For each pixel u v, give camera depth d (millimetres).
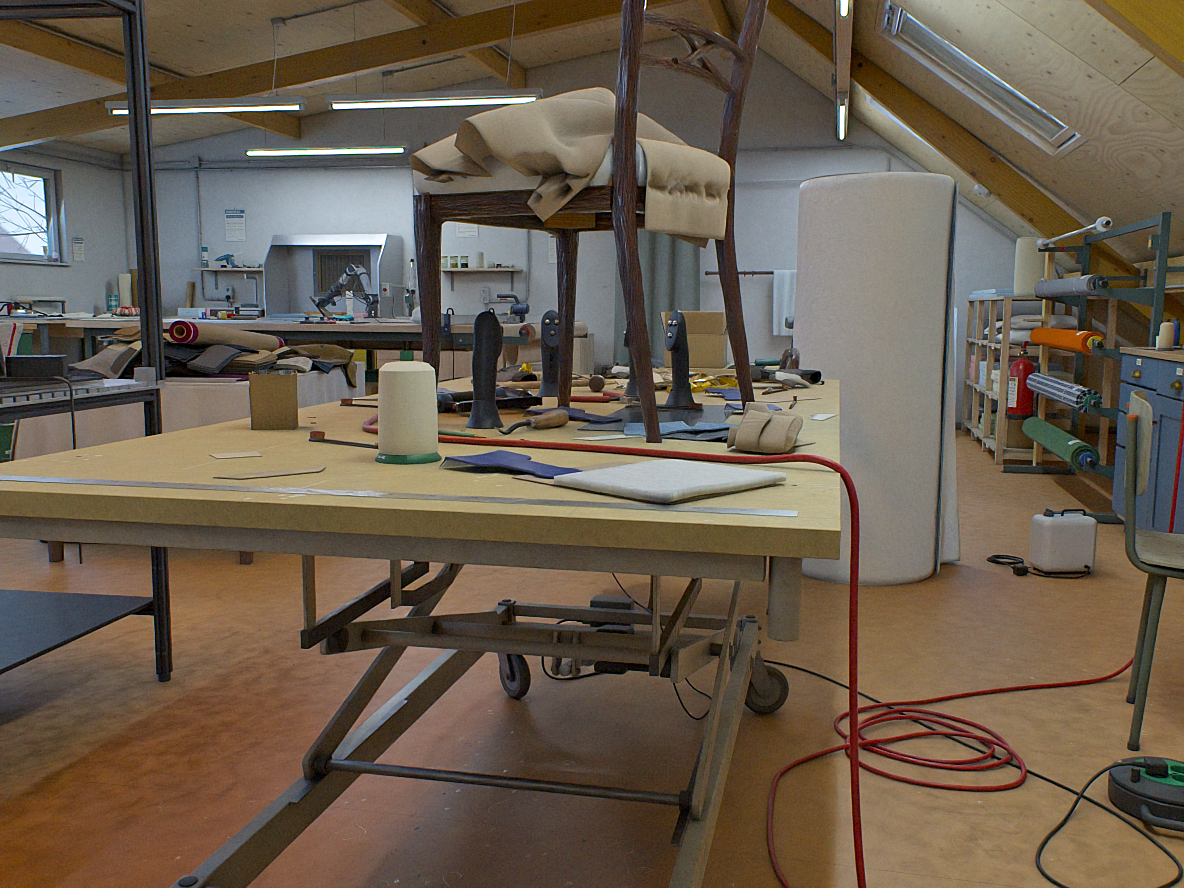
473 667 3083
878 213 3845
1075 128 5205
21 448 4166
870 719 2696
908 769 2427
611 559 1157
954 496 4327
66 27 7042
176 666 3088
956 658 3195
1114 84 4331
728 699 2164
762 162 9309
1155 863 2038
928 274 3910
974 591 3951
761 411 1632
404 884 1935
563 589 3935
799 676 3026
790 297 9273
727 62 9269
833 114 9136
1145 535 2744
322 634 1696
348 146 9276
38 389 2436
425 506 1160
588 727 2650
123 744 2547
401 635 1866
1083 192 6211
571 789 1708
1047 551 4177
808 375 3023
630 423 1956
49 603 2905
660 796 1678
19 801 2262
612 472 1317
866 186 3844
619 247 1712
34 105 8621
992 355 7695
